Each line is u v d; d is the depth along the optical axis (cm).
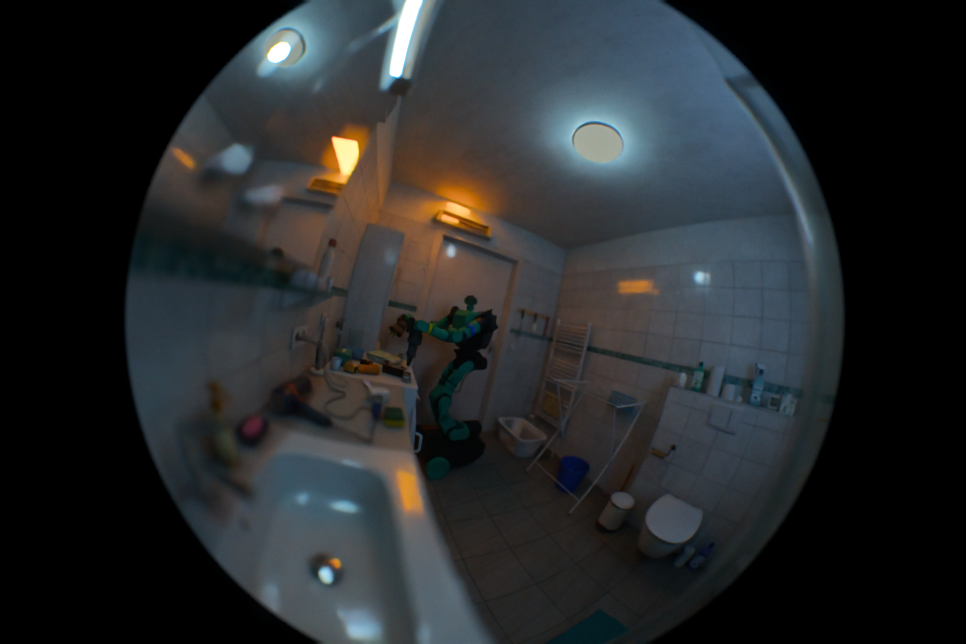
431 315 223.9
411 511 31.2
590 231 209.4
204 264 15.4
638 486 107.9
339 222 87.4
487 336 179.9
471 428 185.4
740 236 80.9
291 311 59.7
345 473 37.7
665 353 137.9
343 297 139.0
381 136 92.5
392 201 190.9
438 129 113.6
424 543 24.1
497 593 50.6
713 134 42.9
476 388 249.4
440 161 151.1
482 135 115.6
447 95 83.2
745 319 78.3
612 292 200.6
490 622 31.8
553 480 163.8
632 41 23.7
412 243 202.5
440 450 160.7
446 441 177.5
